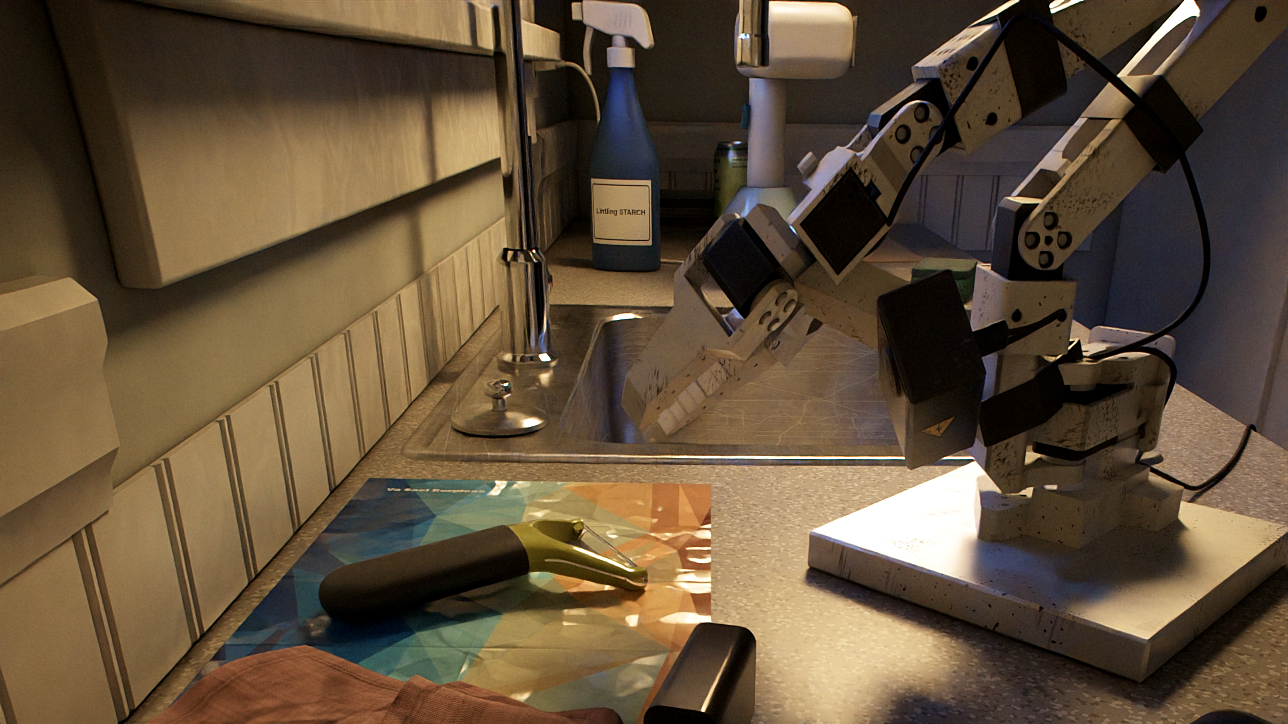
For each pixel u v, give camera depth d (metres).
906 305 0.446
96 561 0.391
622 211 1.380
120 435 0.414
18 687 0.346
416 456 0.703
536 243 0.958
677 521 0.612
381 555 0.560
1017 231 0.482
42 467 0.344
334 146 0.610
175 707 0.407
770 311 0.471
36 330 0.336
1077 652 0.465
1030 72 0.444
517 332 0.912
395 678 0.445
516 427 0.745
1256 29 0.445
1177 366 1.735
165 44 0.423
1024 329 0.459
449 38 0.745
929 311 0.443
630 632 0.486
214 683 0.416
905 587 0.517
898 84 1.878
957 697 0.439
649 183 1.370
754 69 1.210
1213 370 1.616
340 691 0.423
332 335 0.652
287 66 0.543
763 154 1.255
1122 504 0.555
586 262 1.479
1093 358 0.518
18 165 0.361
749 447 0.733
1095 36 0.443
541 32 1.190
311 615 0.496
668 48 1.849
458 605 0.508
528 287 0.899
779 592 0.529
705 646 0.385
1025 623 0.478
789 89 1.877
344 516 0.608
